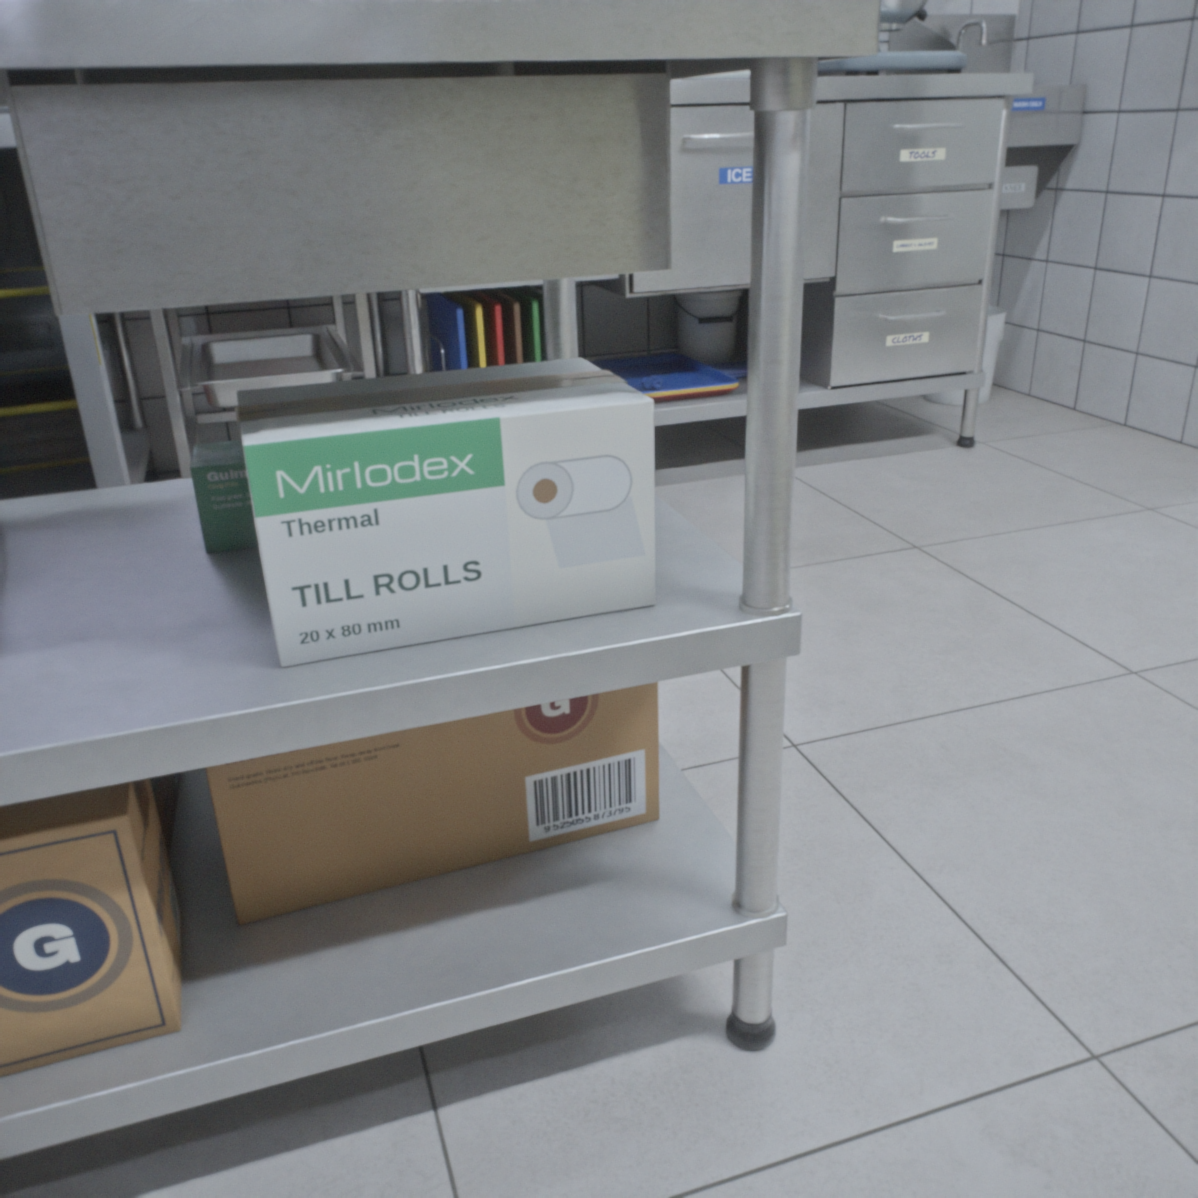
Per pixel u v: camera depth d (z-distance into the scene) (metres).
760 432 0.799
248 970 0.933
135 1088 0.826
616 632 0.836
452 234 0.795
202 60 0.571
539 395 0.826
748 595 0.857
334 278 0.780
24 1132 0.809
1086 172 3.023
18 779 0.707
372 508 0.772
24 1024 0.823
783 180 0.726
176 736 0.730
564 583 0.845
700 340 2.979
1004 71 3.213
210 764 0.746
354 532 0.775
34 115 0.686
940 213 2.581
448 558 0.805
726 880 1.025
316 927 0.981
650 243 0.845
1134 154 2.856
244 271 0.760
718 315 2.948
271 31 0.576
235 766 0.927
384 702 0.770
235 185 0.738
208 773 0.921
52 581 0.968
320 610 0.789
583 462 0.812
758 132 0.723
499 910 0.996
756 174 0.734
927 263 2.620
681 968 0.963
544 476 0.805
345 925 0.983
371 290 0.792
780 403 0.787
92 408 1.613
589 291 3.076
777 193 0.729
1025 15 3.150
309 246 0.767
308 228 0.762
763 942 0.984
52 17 0.543
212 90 0.712
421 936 0.966
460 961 0.936
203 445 1.054
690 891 1.012
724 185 2.387
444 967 0.930
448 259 0.801
